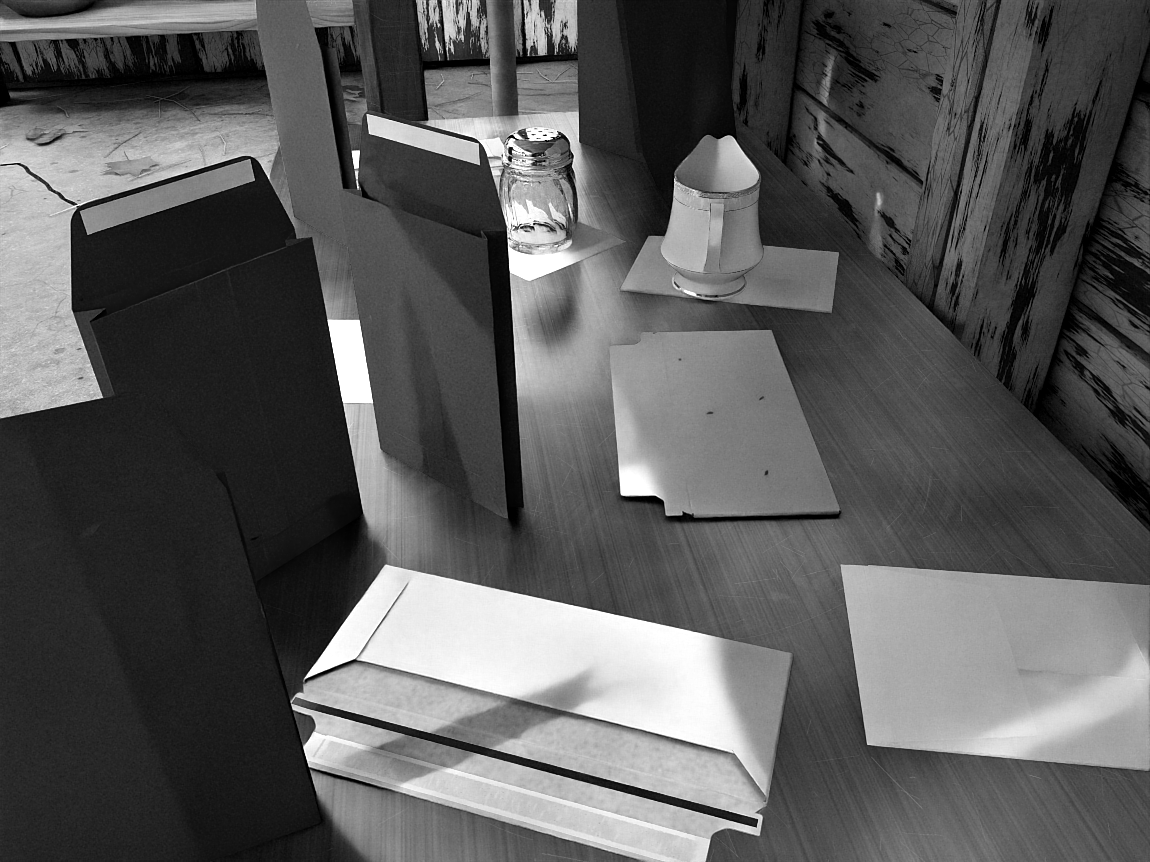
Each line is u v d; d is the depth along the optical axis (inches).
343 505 21.80
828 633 19.13
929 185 31.95
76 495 11.08
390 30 47.60
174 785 14.08
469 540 21.62
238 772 14.45
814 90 50.59
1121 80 26.97
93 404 10.58
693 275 30.45
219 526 12.04
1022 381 32.57
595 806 15.95
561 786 16.27
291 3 31.23
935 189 31.58
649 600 19.97
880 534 21.59
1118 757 16.56
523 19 86.90
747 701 17.56
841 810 15.87
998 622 19.17
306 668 18.57
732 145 30.90
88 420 10.65
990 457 23.95
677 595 20.08
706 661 18.45
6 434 10.38
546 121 47.83
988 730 17.04
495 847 15.40
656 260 33.75
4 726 12.37
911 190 41.22
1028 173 28.17
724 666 18.34
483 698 17.86
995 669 18.17
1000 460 23.84
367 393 26.72
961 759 16.65
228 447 18.73
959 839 15.41
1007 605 19.60
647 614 19.63
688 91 39.09
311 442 20.37
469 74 86.41
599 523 22.05
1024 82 26.57
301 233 36.42
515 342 29.16
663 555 21.11
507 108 56.83
